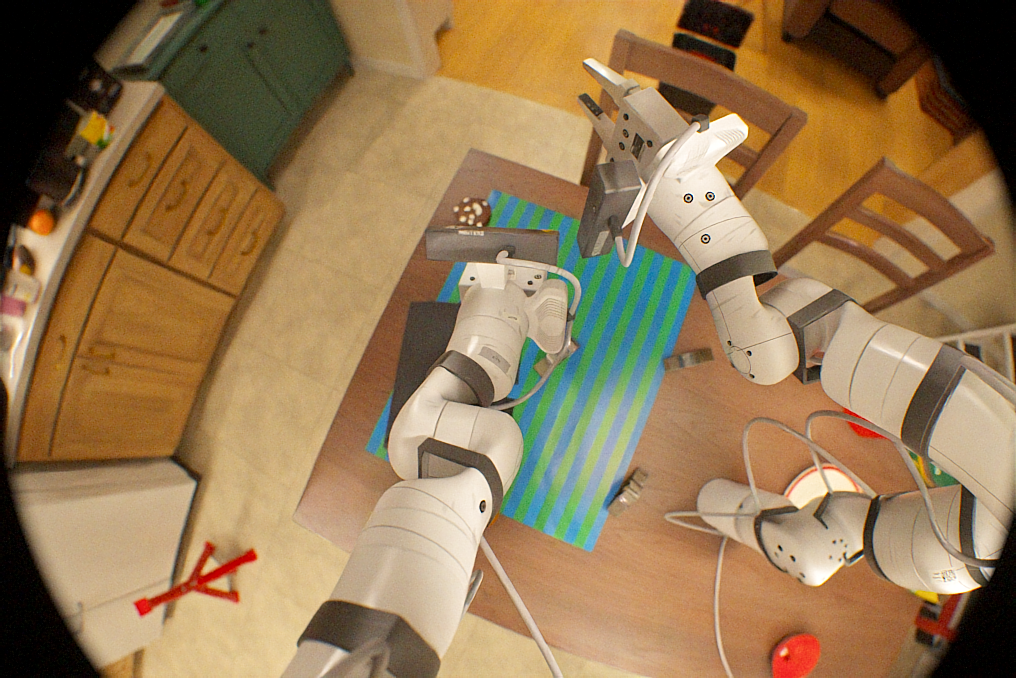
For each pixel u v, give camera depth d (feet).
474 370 1.049
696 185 0.963
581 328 2.480
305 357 5.052
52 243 2.221
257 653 4.421
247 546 4.677
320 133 5.622
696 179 0.962
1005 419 0.392
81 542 2.682
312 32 4.449
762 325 0.908
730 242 0.951
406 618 0.518
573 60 5.682
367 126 5.597
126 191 2.689
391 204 5.352
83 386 2.896
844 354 0.735
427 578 0.582
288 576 4.605
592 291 2.514
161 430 4.184
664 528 2.276
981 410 0.440
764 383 0.986
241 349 5.106
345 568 0.607
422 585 0.569
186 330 4.142
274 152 5.034
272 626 4.491
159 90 2.467
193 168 3.336
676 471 2.327
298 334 5.105
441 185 5.369
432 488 0.738
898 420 0.617
